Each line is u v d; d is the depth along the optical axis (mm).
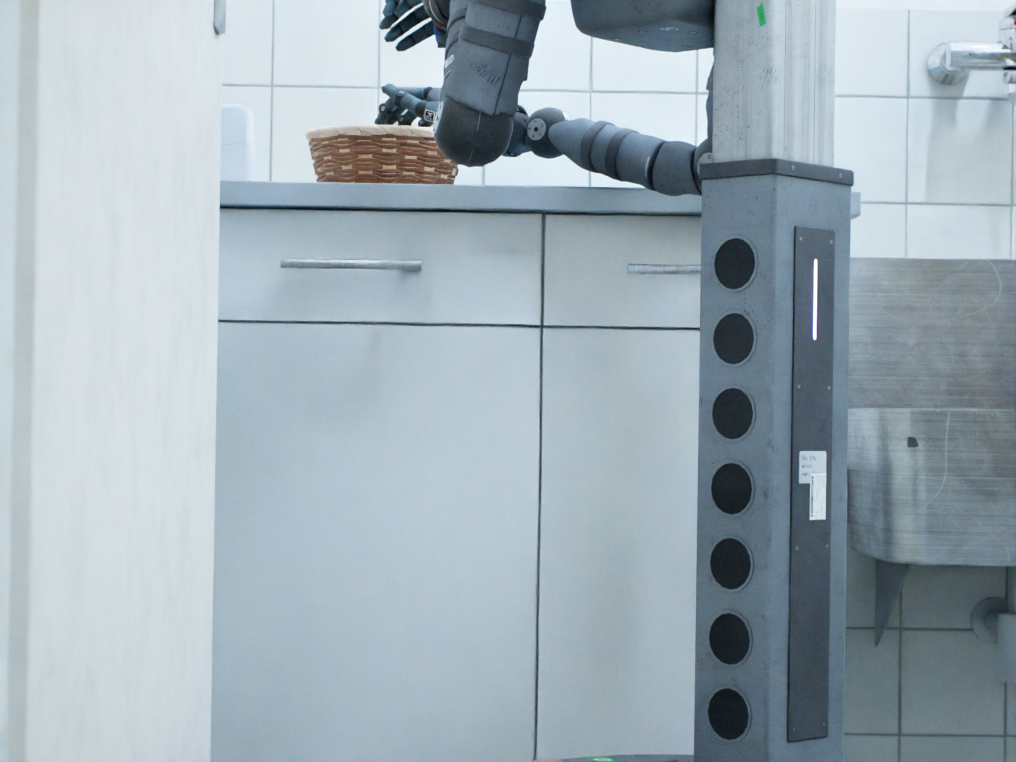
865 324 3142
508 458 2649
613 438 2651
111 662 1466
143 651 1612
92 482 1380
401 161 2667
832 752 2222
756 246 2160
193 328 1877
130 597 1545
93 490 1384
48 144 1219
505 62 2201
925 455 2790
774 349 2148
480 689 2645
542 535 2648
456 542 2647
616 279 2654
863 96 3159
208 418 1998
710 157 2506
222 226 2645
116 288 1462
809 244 2186
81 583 1346
